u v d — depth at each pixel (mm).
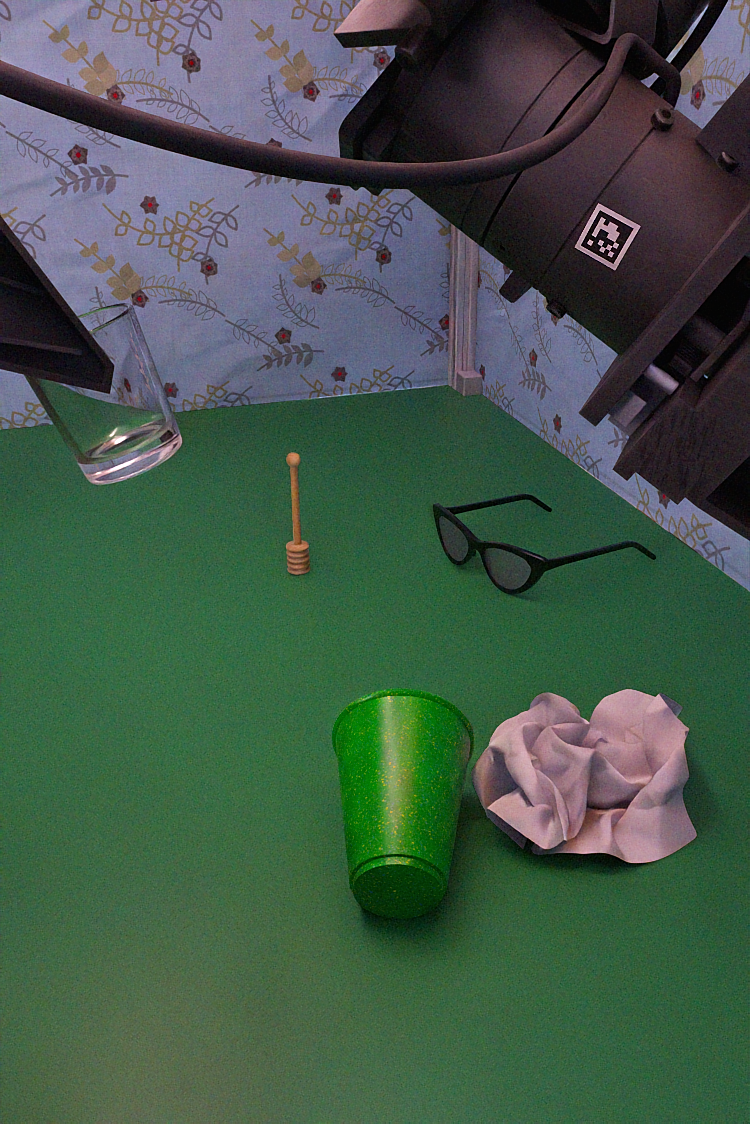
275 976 481
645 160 259
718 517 257
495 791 580
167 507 1003
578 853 539
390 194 1245
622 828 554
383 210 1251
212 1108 420
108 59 1093
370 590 837
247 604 818
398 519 968
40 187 1128
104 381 374
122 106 135
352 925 509
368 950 494
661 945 495
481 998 468
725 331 258
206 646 759
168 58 1109
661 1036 448
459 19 243
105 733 660
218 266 1222
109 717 677
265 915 516
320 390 1330
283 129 1176
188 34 1105
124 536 941
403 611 804
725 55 763
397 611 804
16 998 471
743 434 243
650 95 269
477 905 520
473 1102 421
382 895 499
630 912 514
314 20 1136
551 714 610
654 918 510
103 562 892
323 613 802
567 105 261
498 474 1072
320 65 1158
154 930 508
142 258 1193
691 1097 422
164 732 660
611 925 507
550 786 552
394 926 508
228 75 1134
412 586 842
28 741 653
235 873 543
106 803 597
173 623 791
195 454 1141
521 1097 423
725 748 637
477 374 1328
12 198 1124
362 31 270
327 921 512
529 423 1205
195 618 798
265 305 1260
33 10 1054
